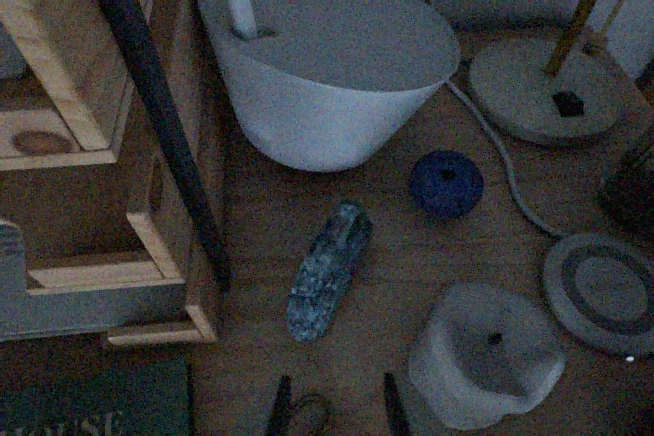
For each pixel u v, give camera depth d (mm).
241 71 277
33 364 290
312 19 319
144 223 174
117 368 290
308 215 361
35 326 289
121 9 141
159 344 290
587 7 364
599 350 301
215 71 366
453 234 353
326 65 281
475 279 331
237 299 319
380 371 291
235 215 360
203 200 251
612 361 297
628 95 452
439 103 440
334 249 296
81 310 296
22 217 235
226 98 425
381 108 280
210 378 287
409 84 287
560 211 367
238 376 288
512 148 407
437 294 323
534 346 233
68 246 225
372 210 365
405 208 367
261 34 303
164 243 190
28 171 253
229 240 347
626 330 298
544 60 439
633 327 299
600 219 363
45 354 294
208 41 385
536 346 232
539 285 328
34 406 261
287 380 97
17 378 285
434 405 263
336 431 270
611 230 357
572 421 275
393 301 320
